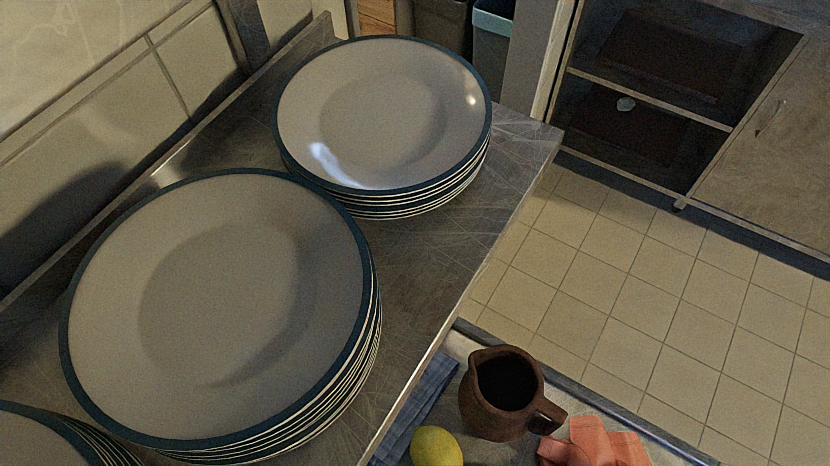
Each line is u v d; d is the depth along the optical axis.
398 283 0.417
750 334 1.867
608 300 1.944
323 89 0.473
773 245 2.058
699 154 2.113
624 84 1.812
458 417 0.892
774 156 1.689
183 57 0.446
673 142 2.129
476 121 0.440
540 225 2.120
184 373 0.309
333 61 0.483
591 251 2.054
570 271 2.009
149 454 0.352
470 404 0.778
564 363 1.821
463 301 0.424
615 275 1.998
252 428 0.277
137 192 0.435
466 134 0.436
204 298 0.334
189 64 0.454
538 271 2.010
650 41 1.892
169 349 0.317
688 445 0.850
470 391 0.760
